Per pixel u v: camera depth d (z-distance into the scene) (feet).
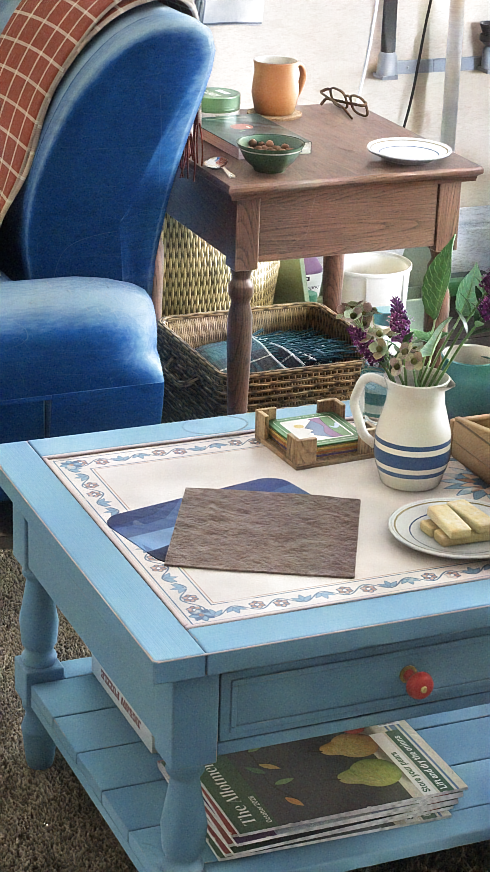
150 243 10.847
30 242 10.616
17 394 10.555
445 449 8.076
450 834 7.642
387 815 7.658
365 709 7.250
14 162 10.659
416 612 7.115
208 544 7.570
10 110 10.789
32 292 10.549
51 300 10.530
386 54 14.563
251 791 7.665
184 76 10.483
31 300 10.499
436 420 8.019
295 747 7.971
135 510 7.856
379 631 7.042
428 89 15.001
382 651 7.187
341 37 14.575
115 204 10.640
